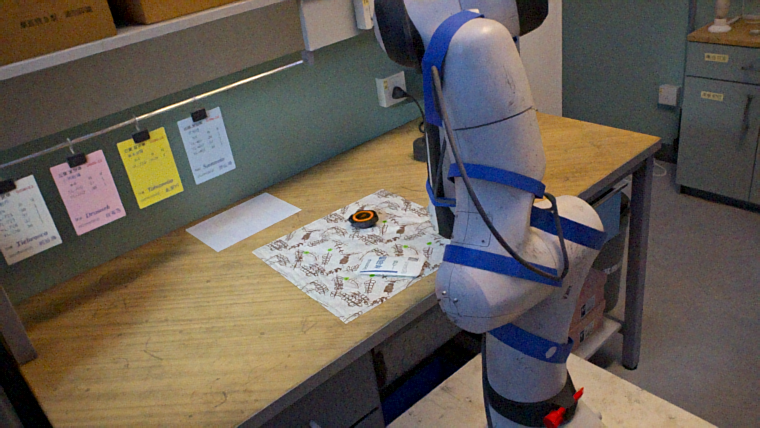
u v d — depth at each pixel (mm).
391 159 1802
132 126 1467
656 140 1687
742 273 2431
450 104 730
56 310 1356
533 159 742
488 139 723
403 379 1884
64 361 1201
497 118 715
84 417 1063
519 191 739
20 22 1051
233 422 1009
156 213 1566
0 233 1134
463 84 711
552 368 851
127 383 1123
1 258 1362
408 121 2044
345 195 1645
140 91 1458
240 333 1204
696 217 2806
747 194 2732
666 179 3133
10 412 1113
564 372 879
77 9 1100
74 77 1357
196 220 1634
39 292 1435
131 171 1258
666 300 2354
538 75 2181
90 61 1369
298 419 1106
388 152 1847
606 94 3386
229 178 1673
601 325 2026
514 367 848
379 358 1477
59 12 1084
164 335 1230
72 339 1258
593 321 1977
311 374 1084
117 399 1091
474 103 713
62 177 1176
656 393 1982
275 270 1379
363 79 1874
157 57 1461
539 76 2186
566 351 859
